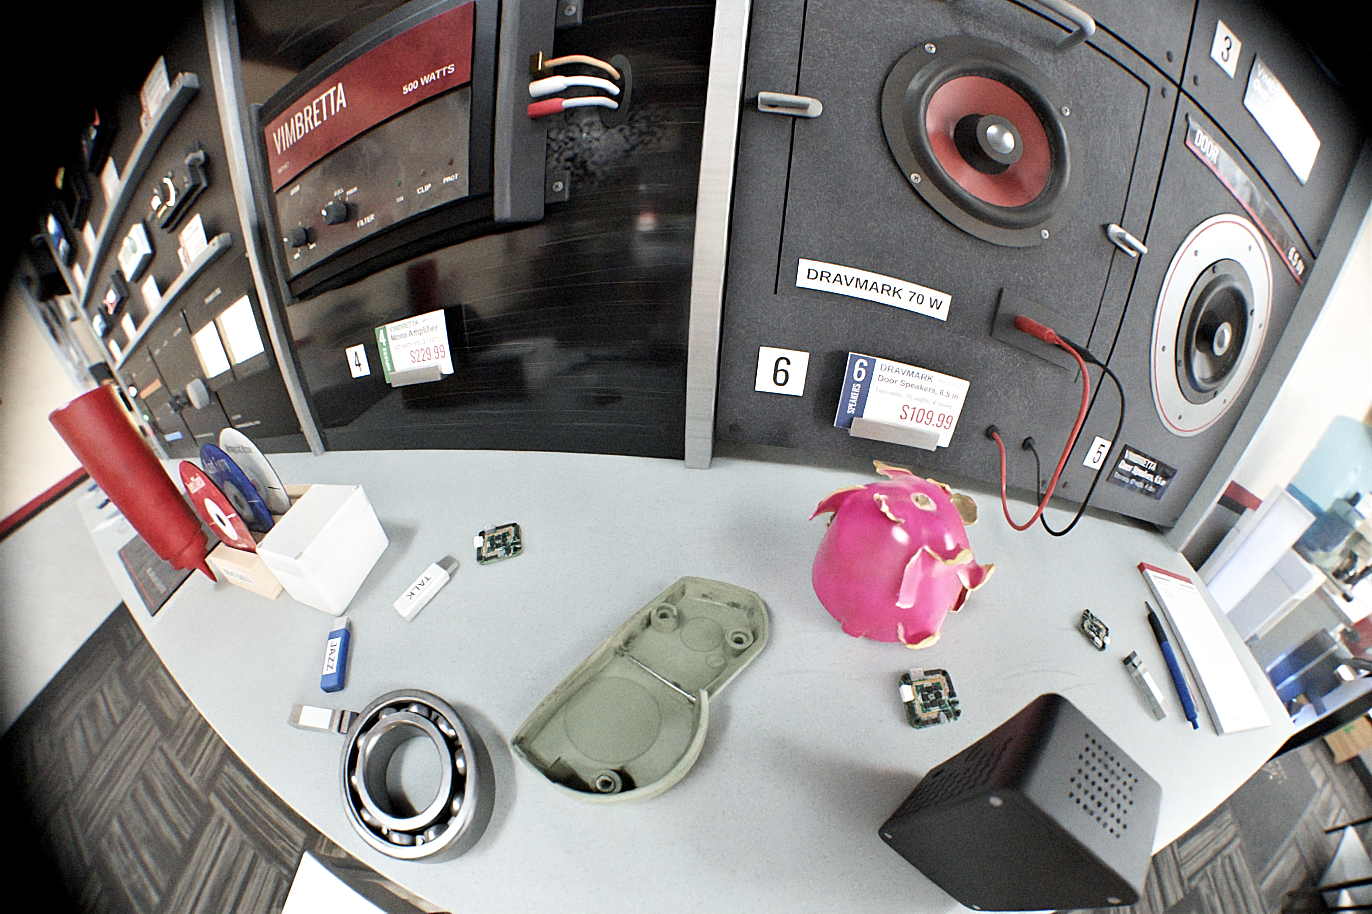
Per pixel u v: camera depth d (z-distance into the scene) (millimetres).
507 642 182
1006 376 240
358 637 160
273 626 142
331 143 73
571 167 162
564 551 236
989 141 116
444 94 79
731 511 277
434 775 118
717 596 211
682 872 109
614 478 298
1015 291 193
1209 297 116
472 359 261
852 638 204
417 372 246
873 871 108
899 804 132
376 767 103
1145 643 189
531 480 290
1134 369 199
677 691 171
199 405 215
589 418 299
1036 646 197
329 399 272
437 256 194
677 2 76
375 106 68
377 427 302
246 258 126
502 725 147
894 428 267
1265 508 208
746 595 207
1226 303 115
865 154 150
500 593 206
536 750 139
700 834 123
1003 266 183
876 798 136
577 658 182
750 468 321
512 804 119
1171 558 286
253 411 263
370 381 264
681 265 217
